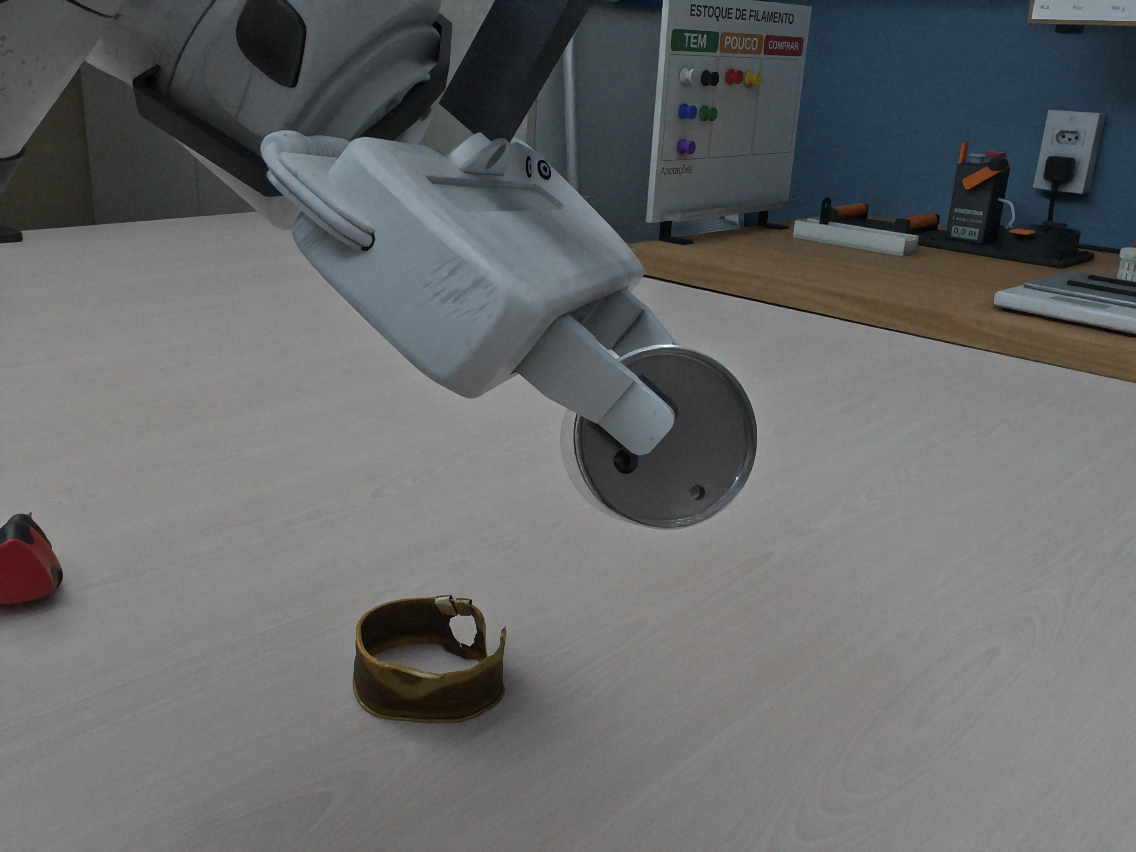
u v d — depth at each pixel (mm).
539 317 295
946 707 493
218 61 344
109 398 825
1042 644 551
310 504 663
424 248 291
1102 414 919
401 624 512
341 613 542
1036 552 653
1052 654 542
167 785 415
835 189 2019
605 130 1886
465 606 505
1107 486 762
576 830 403
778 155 1755
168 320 1044
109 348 947
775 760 449
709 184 1640
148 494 664
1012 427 874
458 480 710
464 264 289
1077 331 1194
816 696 495
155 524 626
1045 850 408
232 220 1579
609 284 390
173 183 2512
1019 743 470
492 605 557
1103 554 656
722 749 454
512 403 865
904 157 1920
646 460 361
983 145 1826
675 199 1589
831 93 1986
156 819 398
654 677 502
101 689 472
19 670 482
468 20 1789
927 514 699
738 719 475
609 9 1817
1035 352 1192
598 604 564
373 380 902
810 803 425
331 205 290
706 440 364
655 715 474
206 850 384
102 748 434
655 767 440
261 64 333
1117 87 1678
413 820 404
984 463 792
